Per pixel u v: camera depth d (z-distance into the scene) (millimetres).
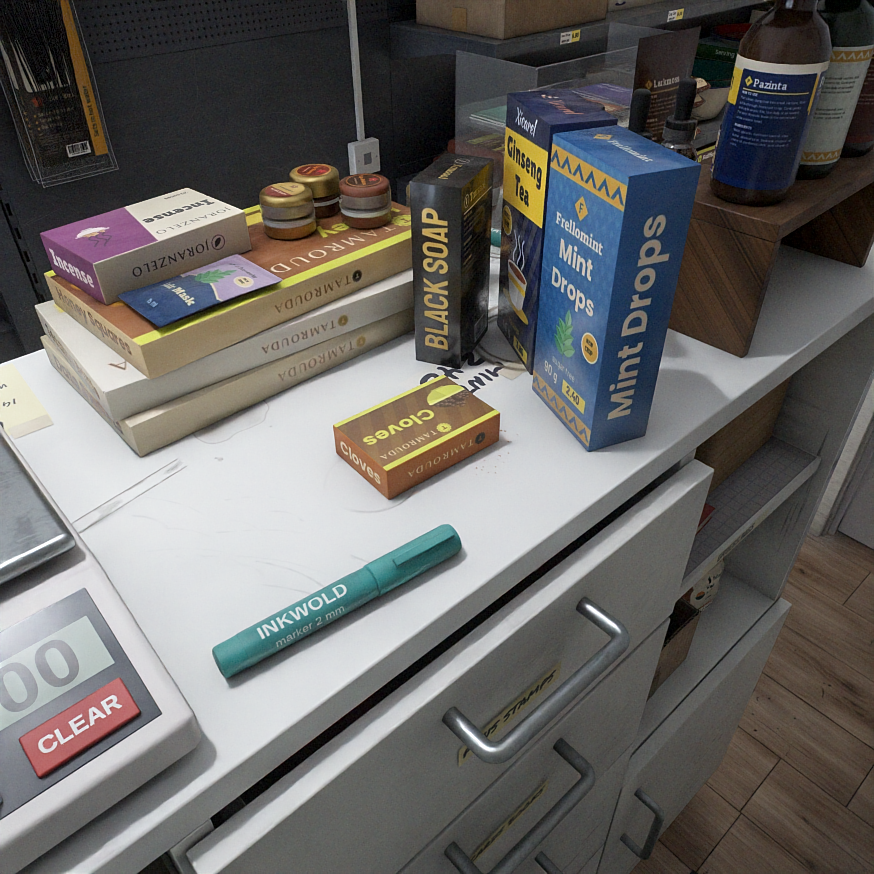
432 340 514
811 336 553
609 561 424
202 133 1658
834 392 756
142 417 439
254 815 306
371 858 388
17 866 255
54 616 294
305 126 1822
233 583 369
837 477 1598
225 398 470
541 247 455
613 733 616
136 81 1516
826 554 1663
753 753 1296
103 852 269
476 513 406
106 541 392
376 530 397
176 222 484
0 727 266
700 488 474
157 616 353
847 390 744
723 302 520
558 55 2298
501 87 2199
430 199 451
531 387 503
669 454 456
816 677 1414
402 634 343
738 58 459
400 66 1928
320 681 324
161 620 351
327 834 340
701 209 501
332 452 449
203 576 372
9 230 1489
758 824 1200
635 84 638
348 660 333
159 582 369
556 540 402
